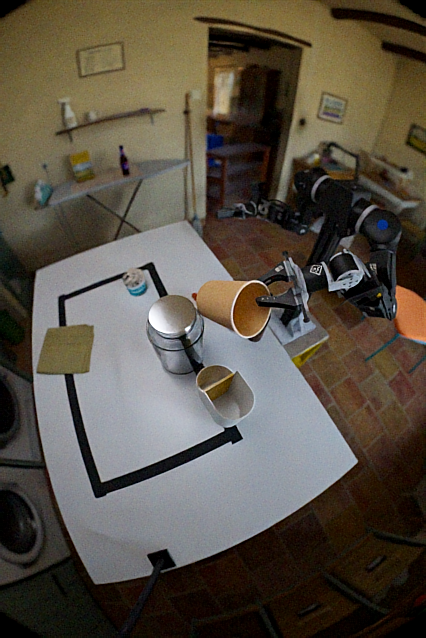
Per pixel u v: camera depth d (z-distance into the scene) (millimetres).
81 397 630
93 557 346
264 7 645
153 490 490
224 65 3857
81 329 767
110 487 483
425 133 1466
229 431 596
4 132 854
